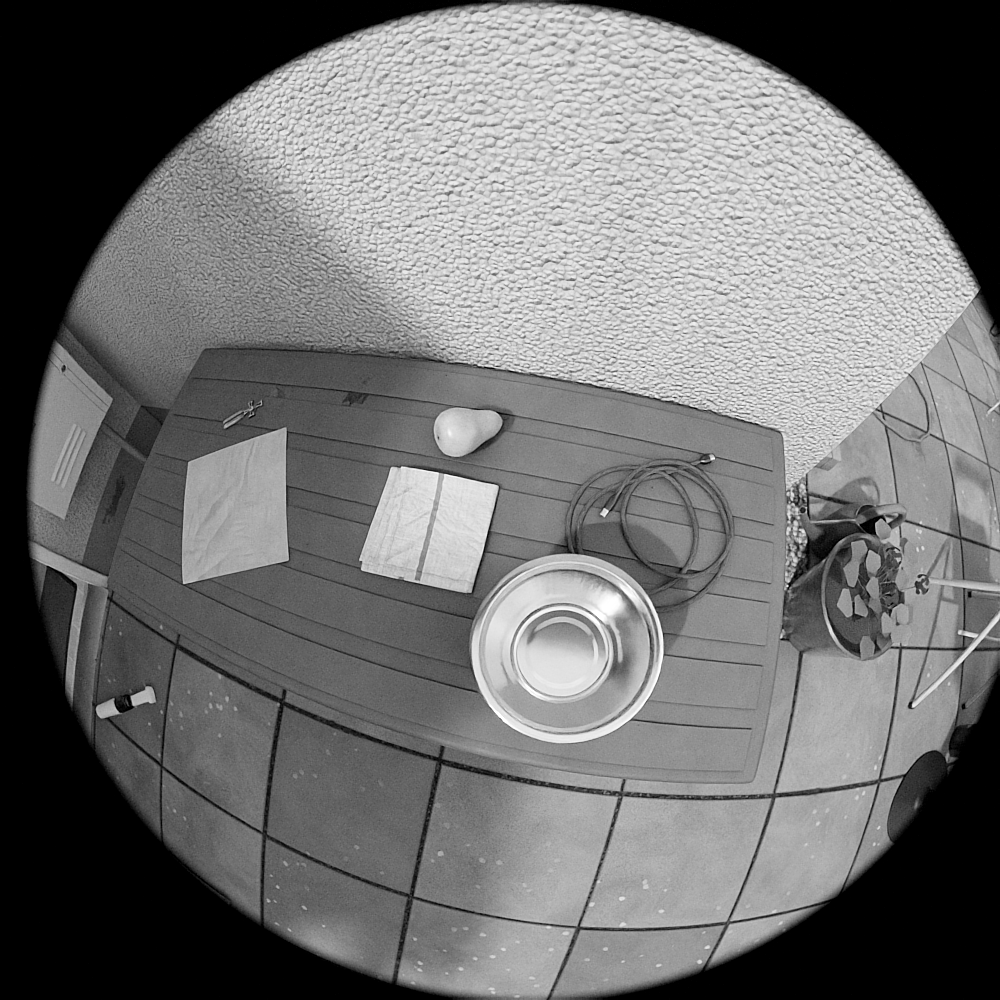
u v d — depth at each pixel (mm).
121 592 546
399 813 903
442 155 369
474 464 624
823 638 858
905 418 1337
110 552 1119
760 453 630
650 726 494
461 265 530
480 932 758
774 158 281
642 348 612
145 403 1161
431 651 531
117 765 837
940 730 879
